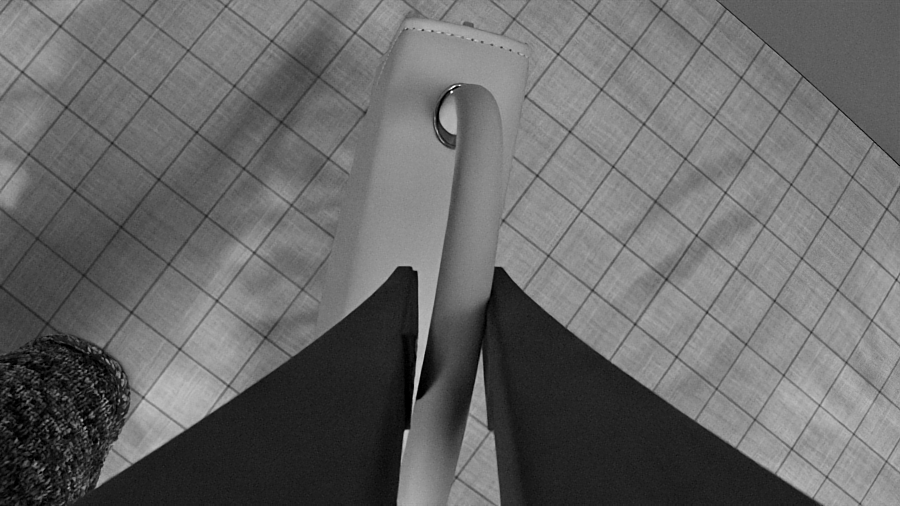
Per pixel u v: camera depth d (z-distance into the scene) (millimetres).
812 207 375
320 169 340
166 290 328
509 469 92
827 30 334
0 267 317
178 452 83
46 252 321
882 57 323
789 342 370
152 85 330
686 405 361
